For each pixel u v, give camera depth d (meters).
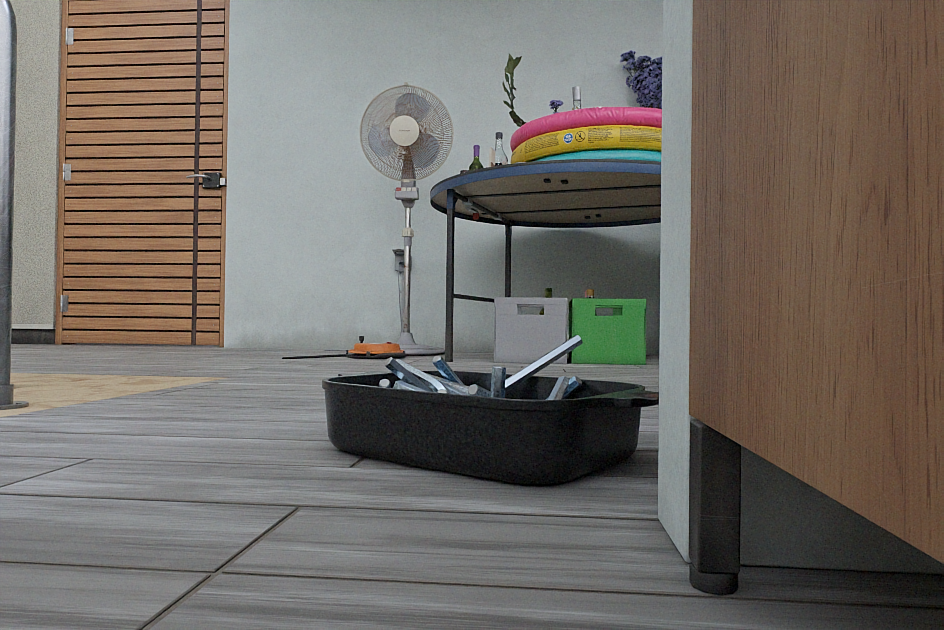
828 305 0.224
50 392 1.388
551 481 0.626
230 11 3.834
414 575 0.407
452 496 0.593
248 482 0.635
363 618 0.347
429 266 3.708
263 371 2.044
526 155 2.544
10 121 1.145
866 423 0.198
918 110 0.173
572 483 0.648
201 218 3.860
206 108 3.865
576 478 0.653
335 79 3.771
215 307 3.846
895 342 0.182
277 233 3.793
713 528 0.384
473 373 0.956
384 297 3.730
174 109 3.883
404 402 0.694
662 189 0.525
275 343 3.786
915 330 0.173
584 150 2.394
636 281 3.600
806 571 0.422
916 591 0.392
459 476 0.671
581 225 3.563
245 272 3.808
